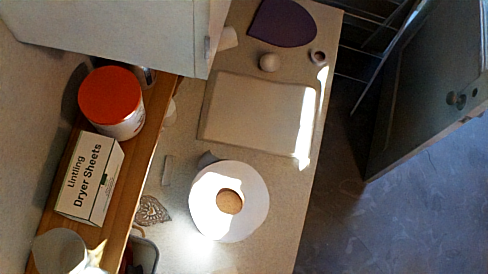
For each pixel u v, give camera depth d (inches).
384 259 84.57
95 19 19.87
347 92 92.42
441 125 56.37
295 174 51.21
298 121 51.28
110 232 35.24
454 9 58.34
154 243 44.90
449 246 85.08
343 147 89.65
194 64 22.17
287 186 50.90
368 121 90.98
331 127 90.59
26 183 31.29
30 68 27.02
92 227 35.32
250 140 51.75
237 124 52.03
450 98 50.60
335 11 56.30
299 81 53.84
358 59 94.28
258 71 54.10
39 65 28.14
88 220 31.08
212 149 51.83
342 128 90.57
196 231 49.73
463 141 90.25
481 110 47.01
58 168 36.39
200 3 16.77
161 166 51.37
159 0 17.16
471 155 89.54
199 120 52.62
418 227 85.98
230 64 54.29
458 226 86.01
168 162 50.75
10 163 27.98
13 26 22.37
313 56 53.81
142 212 48.58
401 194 87.50
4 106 25.18
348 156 89.22
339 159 89.07
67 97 34.59
